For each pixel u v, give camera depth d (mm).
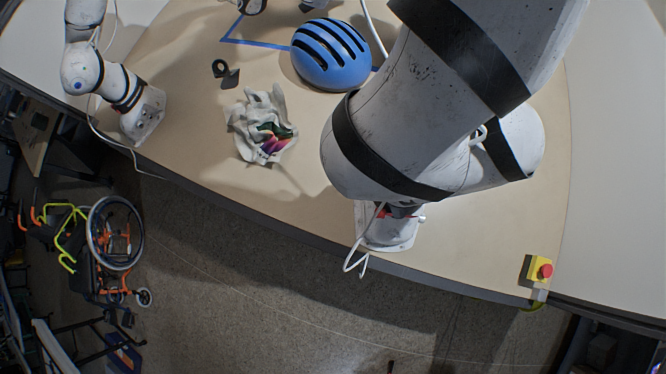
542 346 1103
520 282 509
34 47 237
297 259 1276
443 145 148
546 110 598
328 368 1150
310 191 564
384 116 160
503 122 179
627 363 549
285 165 577
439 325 1187
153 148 596
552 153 572
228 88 618
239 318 1211
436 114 135
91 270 802
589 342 869
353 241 542
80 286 736
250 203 561
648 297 175
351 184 198
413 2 96
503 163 180
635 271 234
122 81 431
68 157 1452
